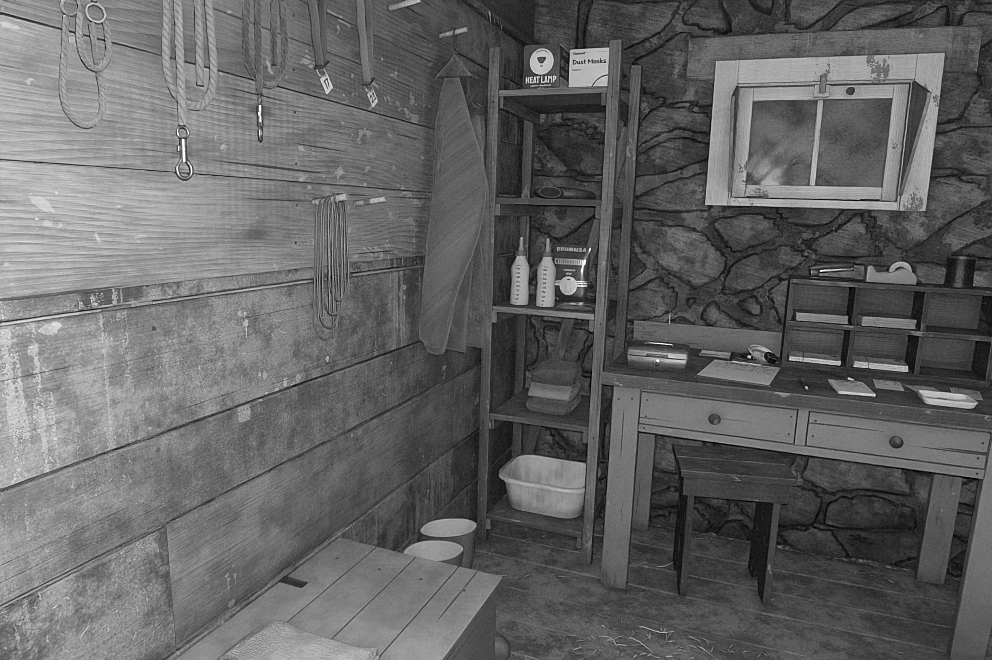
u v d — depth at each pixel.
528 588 2.268
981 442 1.807
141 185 1.028
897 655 1.942
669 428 2.126
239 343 1.300
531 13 2.578
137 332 1.077
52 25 0.872
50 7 0.866
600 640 1.995
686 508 2.203
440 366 2.166
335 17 1.441
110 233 0.986
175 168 1.031
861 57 2.212
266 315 1.366
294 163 1.363
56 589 0.981
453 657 1.289
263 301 1.353
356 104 1.547
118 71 0.971
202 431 1.229
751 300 2.499
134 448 1.091
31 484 0.932
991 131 2.133
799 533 2.557
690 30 2.440
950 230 2.238
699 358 2.378
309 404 1.528
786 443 2.004
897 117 2.222
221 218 1.191
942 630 2.063
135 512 1.104
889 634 2.042
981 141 2.146
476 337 2.058
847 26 2.234
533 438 2.871
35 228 0.879
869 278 2.191
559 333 2.753
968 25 2.102
